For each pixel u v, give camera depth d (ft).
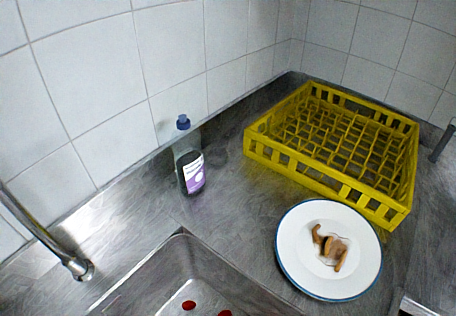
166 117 1.981
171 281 2.068
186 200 2.024
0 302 1.120
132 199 1.957
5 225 1.124
